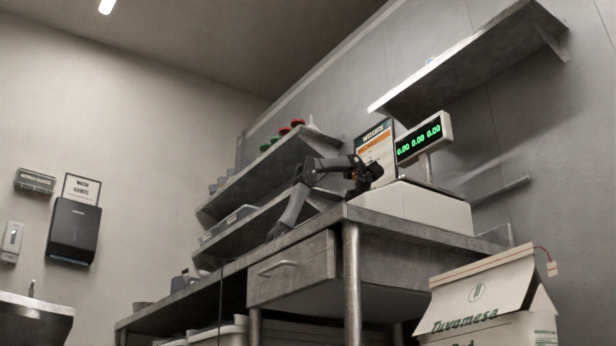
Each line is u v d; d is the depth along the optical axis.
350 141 2.651
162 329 2.801
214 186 3.674
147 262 3.181
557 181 1.575
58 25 3.377
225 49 3.686
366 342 1.847
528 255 1.031
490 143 1.867
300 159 2.861
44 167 3.017
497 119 1.865
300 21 3.434
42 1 3.151
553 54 1.700
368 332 1.870
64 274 2.848
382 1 3.253
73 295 2.831
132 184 3.326
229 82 4.036
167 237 3.325
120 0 3.206
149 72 3.725
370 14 3.364
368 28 2.785
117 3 3.229
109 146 3.331
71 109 3.265
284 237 1.481
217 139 3.841
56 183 3.027
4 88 3.030
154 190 3.401
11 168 2.886
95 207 2.991
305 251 1.378
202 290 1.966
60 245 2.785
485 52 1.803
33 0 3.134
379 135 2.452
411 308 1.595
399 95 2.054
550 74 1.695
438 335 1.086
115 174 3.283
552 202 1.572
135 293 3.057
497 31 1.700
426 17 2.378
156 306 2.291
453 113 2.075
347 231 1.299
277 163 2.903
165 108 3.689
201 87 3.939
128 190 3.294
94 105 3.374
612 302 1.294
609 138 1.440
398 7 2.595
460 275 1.173
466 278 1.158
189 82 3.894
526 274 1.011
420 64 2.333
